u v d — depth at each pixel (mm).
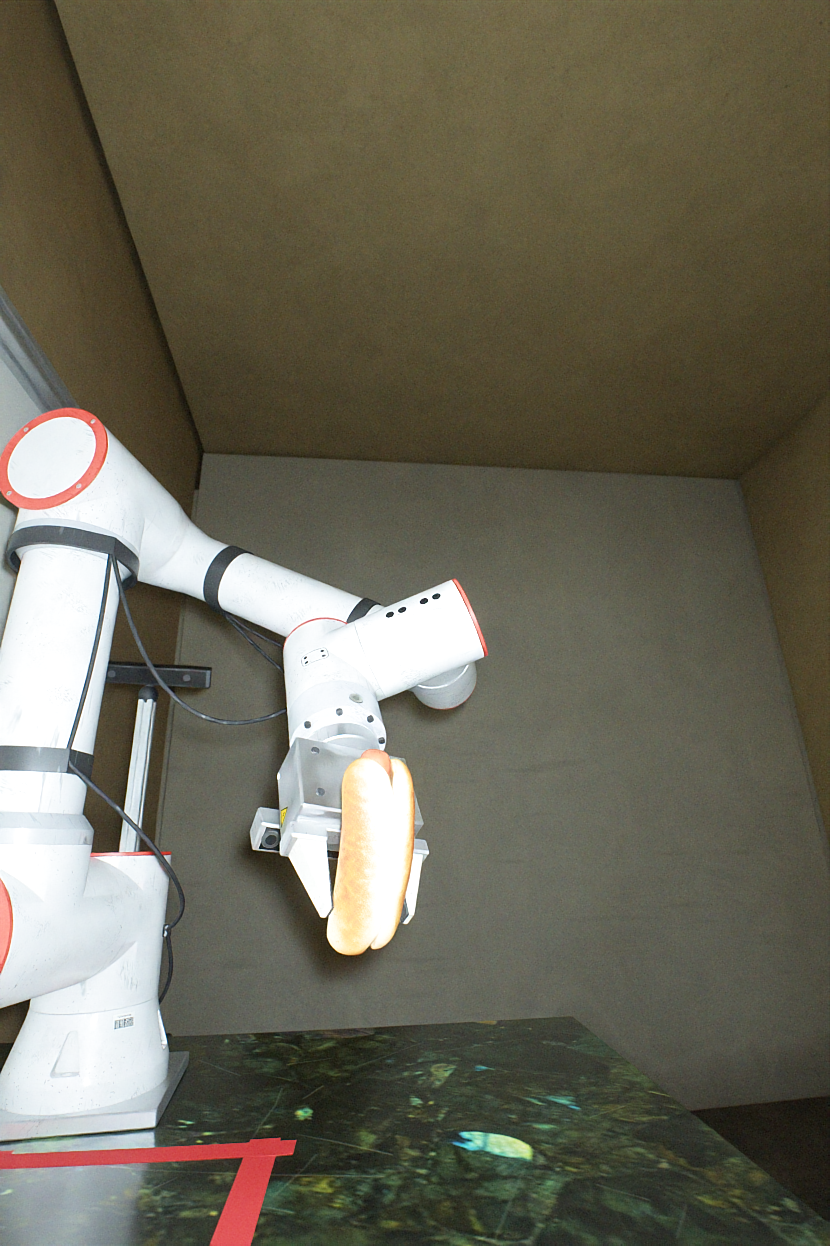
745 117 1547
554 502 2940
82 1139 485
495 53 1408
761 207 1776
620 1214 368
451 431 2721
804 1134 1906
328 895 357
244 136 1562
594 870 2362
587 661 2668
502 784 2435
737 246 1895
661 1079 2136
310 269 1936
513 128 1563
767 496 2905
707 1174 408
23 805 487
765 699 2709
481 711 2531
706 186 1715
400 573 2707
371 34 1368
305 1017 2074
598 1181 406
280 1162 444
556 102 1508
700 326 2194
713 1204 374
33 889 466
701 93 1494
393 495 2844
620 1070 605
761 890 2411
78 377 1523
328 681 496
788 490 2765
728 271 1980
